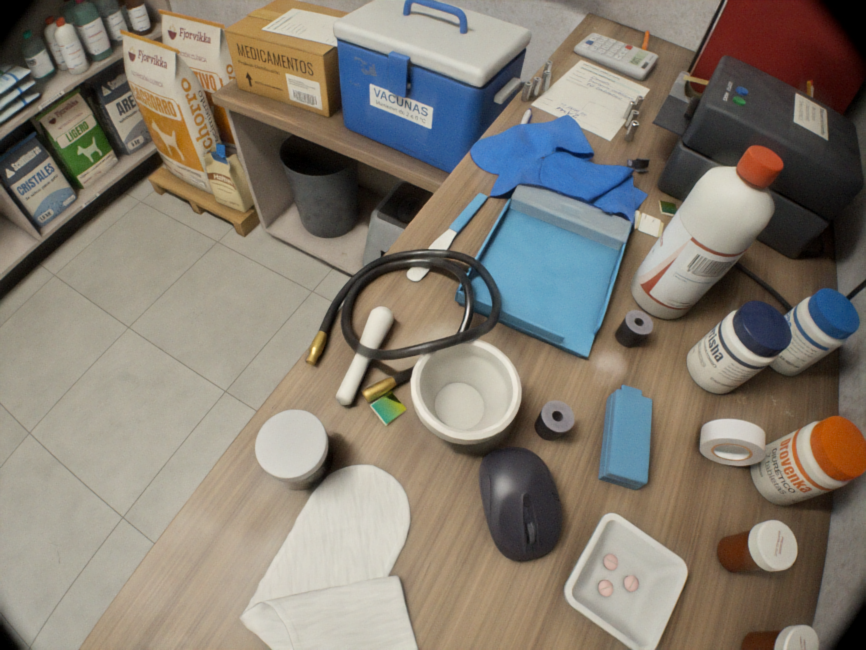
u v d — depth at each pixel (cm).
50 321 144.3
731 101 50.3
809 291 53.8
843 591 32.0
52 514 112.5
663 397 44.4
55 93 130.6
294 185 141.5
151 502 117.4
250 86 113.3
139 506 116.5
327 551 35.0
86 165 157.7
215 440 128.1
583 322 47.1
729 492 39.6
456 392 42.0
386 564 34.8
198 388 136.0
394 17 89.5
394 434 40.7
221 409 133.1
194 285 155.9
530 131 64.7
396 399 42.1
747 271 53.8
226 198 161.7
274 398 41.7
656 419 43.1
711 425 39.2
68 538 109.9
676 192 59.8
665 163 65.0
